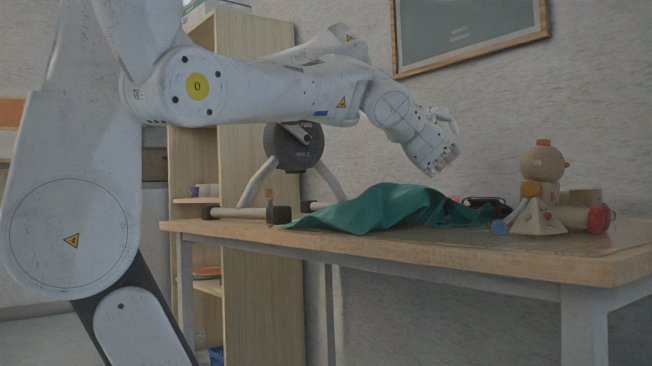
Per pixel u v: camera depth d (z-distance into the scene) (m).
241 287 1.767
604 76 1.018
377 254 0.668
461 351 1.327
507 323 1.213
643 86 0.955
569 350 0.490
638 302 0.965
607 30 1.010
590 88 1.043
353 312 1.698
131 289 0.603
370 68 0.738
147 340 0.607
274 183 1.872
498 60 1.228
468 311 1.308
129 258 0.573
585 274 0.442
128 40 0.475
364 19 1.638
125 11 0.462
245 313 1.772
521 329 1.181
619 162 0.996
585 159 1.055
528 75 1.162
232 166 1.771
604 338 0.485
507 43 1.185
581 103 1.060
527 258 0.489
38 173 0.536
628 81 0.978
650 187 0.947
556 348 1.108
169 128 2.191
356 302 1.684
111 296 0.592
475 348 1.290
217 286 1.905
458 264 0.558
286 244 0.858
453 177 1.344
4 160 3.112
